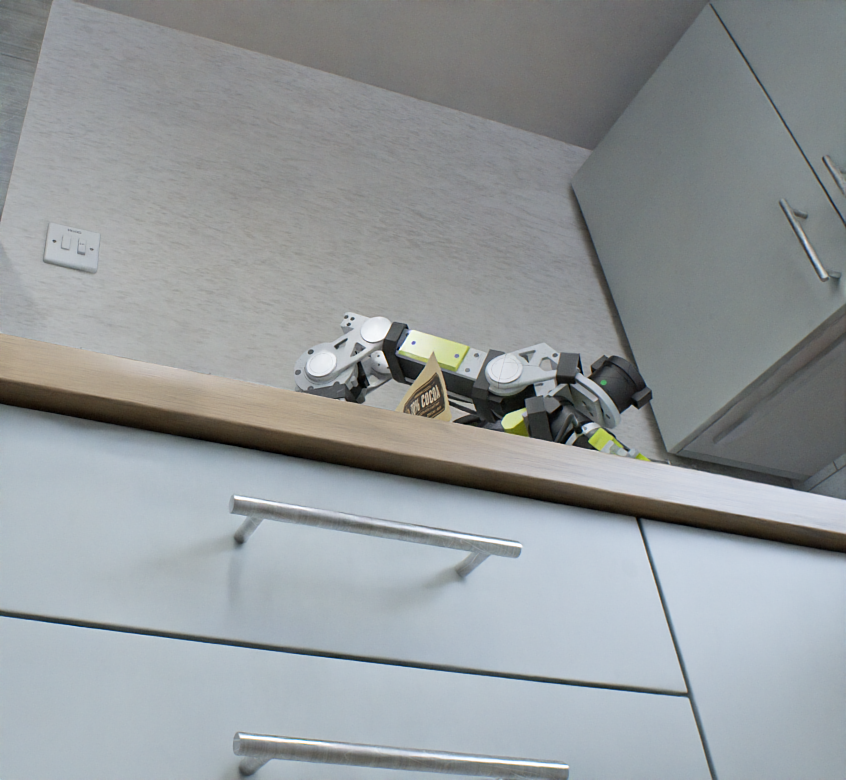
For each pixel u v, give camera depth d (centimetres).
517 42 209.1
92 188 168.3
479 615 65.1
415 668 61.2
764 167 159.0
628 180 194.0
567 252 202.1
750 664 69.9
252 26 206.4
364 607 62.7
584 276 198.8
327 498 67.2
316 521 60.6
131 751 52.5
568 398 116.6
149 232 166.1
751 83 165.2
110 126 180.1
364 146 202.1
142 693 54.7
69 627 55.7
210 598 59.7
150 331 152.5
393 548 66.3
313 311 166.8
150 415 65.4
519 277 191.4
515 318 183.1
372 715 58.2
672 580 72.6
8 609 55.3
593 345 185.7
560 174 220.4
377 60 212.9
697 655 68.9
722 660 69.3
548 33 207.3
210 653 57.5
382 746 52.6
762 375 151.9
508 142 221.7
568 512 73.5
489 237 196.4
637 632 68.5
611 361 114.2
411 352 125.1
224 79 201.1
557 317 187.4
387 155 202.7
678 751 63.3
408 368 128.4
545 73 215.2
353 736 57.0
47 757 51.0
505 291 187.2
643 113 193.2
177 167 178.9
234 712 55.7
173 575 59.9
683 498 75.5
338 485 68.2
